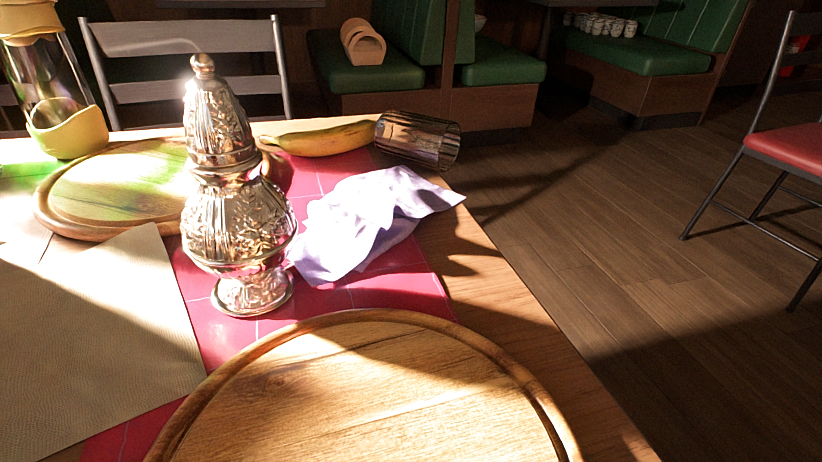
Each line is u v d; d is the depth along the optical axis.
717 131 2.837
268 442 0.243
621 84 2.809
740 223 1.900
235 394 0.268
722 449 1.042
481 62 2.280
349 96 2.121
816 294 1.523
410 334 0.312
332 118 0.717
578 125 2.850
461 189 2.074
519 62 2.324
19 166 0.539
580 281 1.540
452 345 0.305
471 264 0.408
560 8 3.377
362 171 0.559
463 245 0.433
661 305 1.451
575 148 2.531
